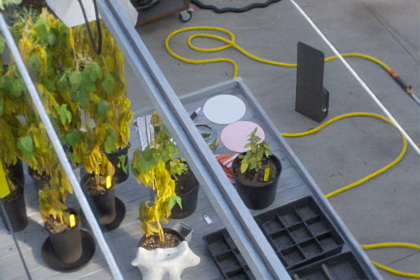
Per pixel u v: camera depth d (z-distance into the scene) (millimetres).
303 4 6761
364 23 6587
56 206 3940
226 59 6334
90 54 4105
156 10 6500
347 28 6554
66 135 3978
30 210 4483
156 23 6664
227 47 6433
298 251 4234
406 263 5119
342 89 6116
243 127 4822
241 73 6259
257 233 1705
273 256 1667
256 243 1676
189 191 4267
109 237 4352
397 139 5783
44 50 3951
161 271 4029
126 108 4305
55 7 2428
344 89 6116
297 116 5955
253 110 4912
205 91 4967
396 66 6258
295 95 6091
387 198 5452
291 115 5963
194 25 6633
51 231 4109
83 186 4295
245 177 4346
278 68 6281
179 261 4031
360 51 6377
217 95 5001
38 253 4298
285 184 4544
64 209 4189
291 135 5815
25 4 6435
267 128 4815
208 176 1806
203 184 1823
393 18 6618
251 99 4912
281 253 4218
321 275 4154
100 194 4259
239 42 6484
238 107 4926
